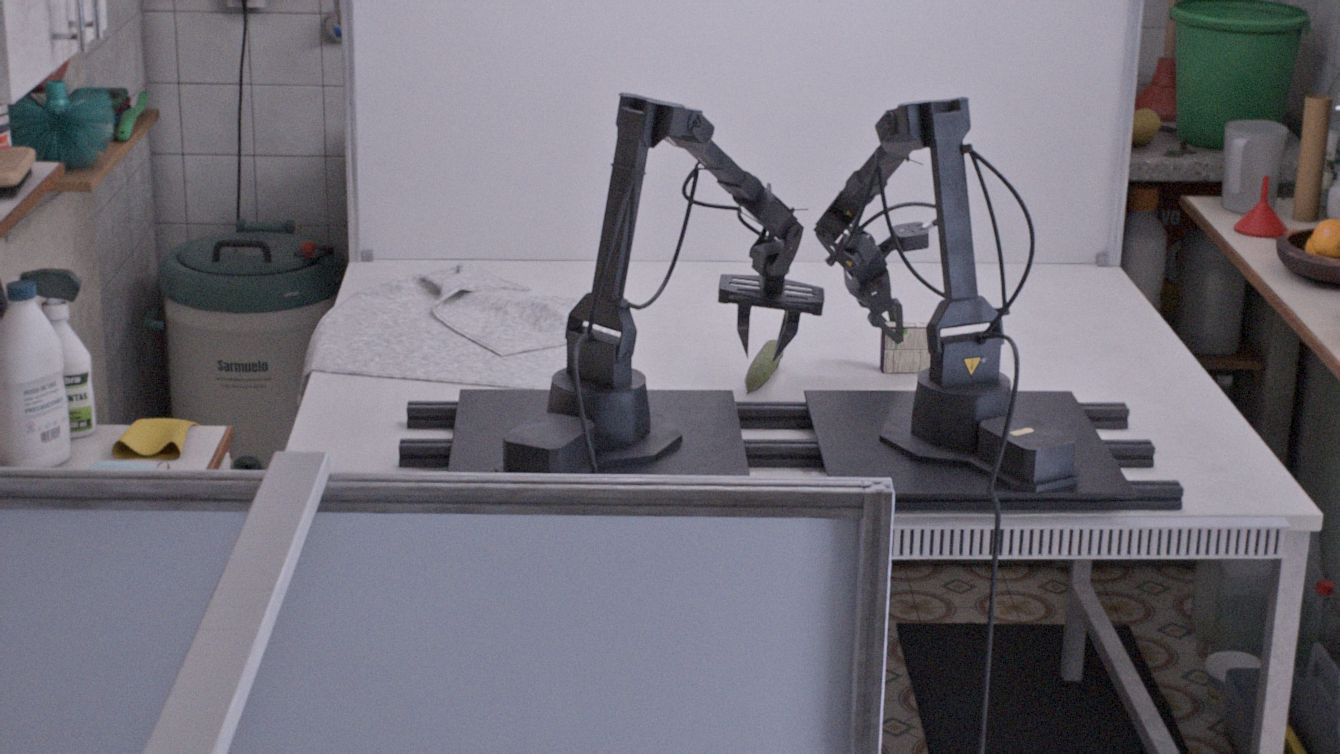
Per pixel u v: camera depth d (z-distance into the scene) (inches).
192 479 57.17
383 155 146.17
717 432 114.79
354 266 146.81
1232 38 167.16
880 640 58.62
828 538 58.46
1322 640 169.26
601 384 111.60
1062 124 148.01
